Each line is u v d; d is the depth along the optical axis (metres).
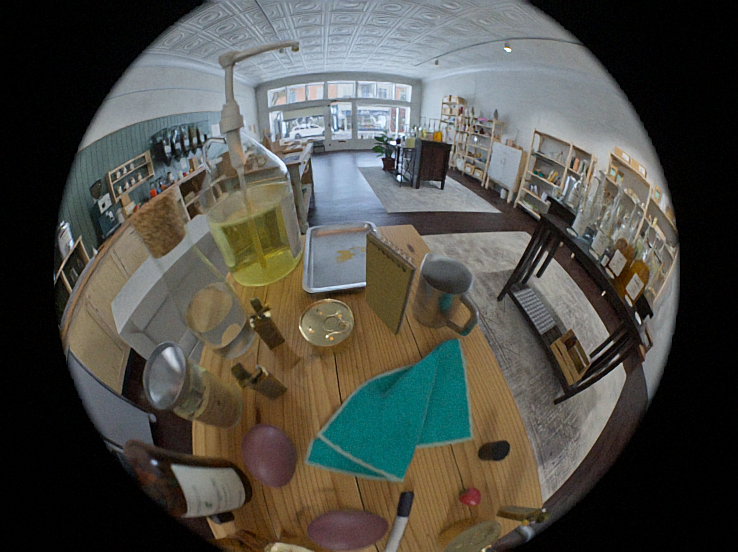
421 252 0.416
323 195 2.891
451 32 1.223
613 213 0.375
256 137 5.250
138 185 1.027
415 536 0.055
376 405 0.188
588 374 0.547
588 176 1.231
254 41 1.239
